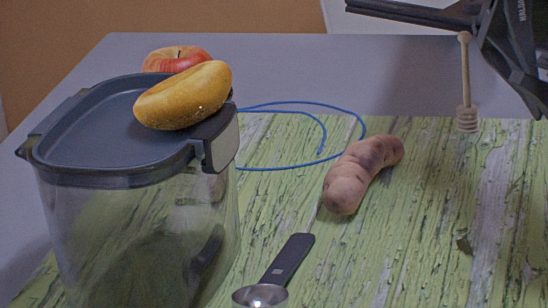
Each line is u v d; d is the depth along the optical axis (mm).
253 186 1196
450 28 1524
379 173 1202
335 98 1373
